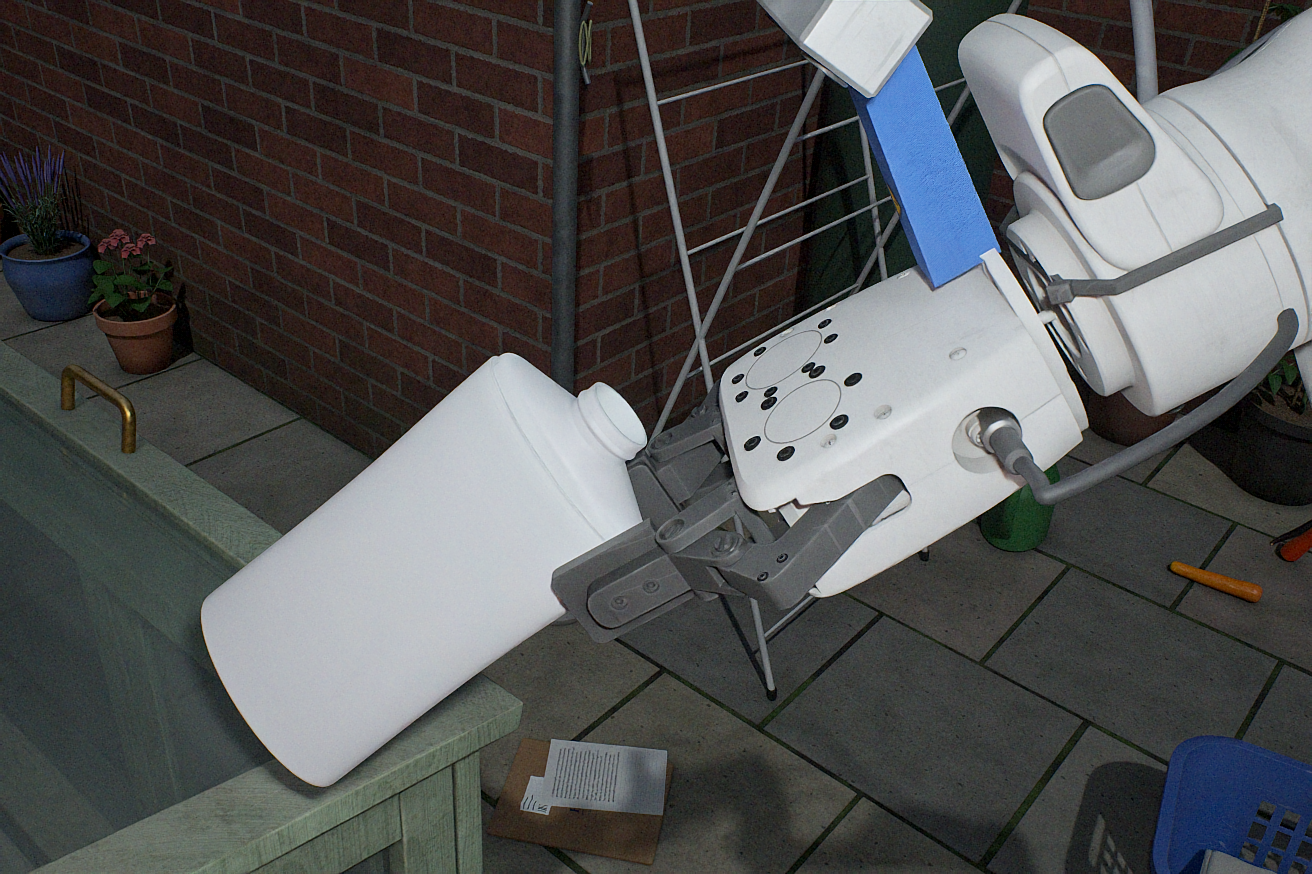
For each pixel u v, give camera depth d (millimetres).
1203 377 345
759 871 1890
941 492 345
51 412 822
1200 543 2749
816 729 2164
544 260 2183
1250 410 2859
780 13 320
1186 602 2554
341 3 2288
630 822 1953
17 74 3325
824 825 1976
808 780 2058
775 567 337
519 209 2176
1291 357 2814
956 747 2147
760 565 341
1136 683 2324
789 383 381
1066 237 342
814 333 400
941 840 1966
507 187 2175
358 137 2414
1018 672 2330
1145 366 337
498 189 2193
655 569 373
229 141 2741
